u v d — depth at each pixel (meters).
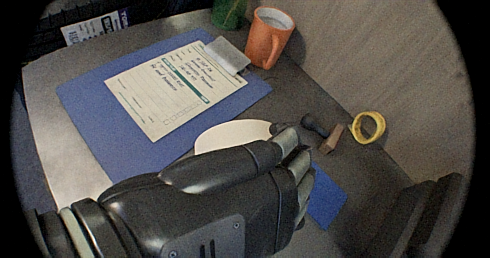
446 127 0.292
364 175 0.359
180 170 0.092
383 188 0.355
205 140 0.221
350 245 0.287
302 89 0.434
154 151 0.287
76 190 0.238
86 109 0.293
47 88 0.295
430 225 0.208
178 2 1.049
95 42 0.367
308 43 0.424
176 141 0.303
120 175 0.259
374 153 0.392
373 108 0.382
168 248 0.075
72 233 0.059
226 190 0.098
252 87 0.398
